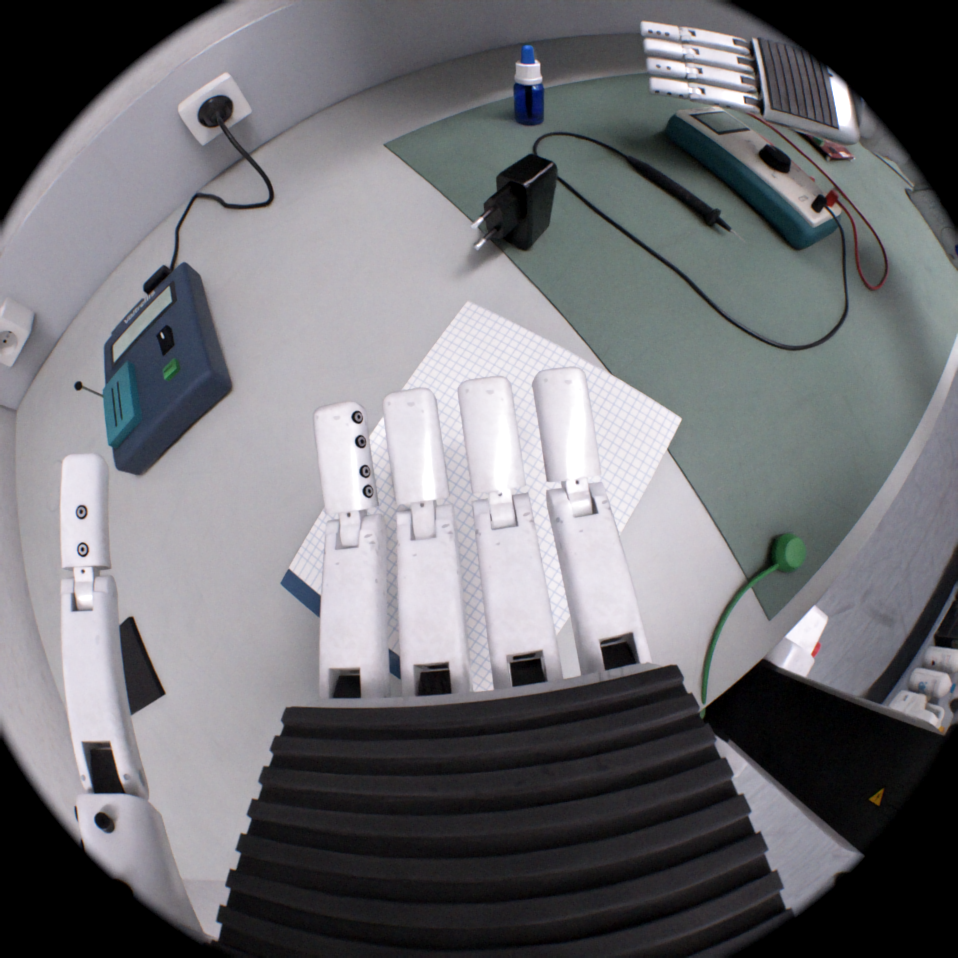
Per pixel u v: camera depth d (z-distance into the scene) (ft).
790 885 2.229
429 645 0.270
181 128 0.761
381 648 0.286
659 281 0.771
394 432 0.328
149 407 0.737
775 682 1.095
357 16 0.698
